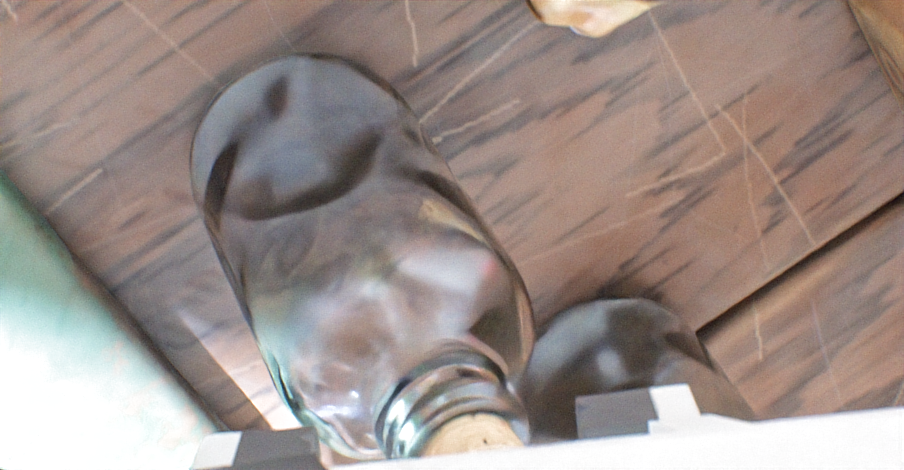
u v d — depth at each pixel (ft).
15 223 1.116
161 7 1.126
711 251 1.326
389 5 1.168
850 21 1.271
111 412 1.194
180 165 1.177
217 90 1.161
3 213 1.110
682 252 1.319
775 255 1.344
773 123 1.291
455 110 1.215
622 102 1.249
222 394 1.264
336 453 1.314
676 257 1.320
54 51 1.119
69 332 1.158
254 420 1.281
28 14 1.104
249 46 1.154
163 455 1.220
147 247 1.197
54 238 1.139
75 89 1.134
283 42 1.159
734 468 0.682
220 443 0.876
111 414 1.194
